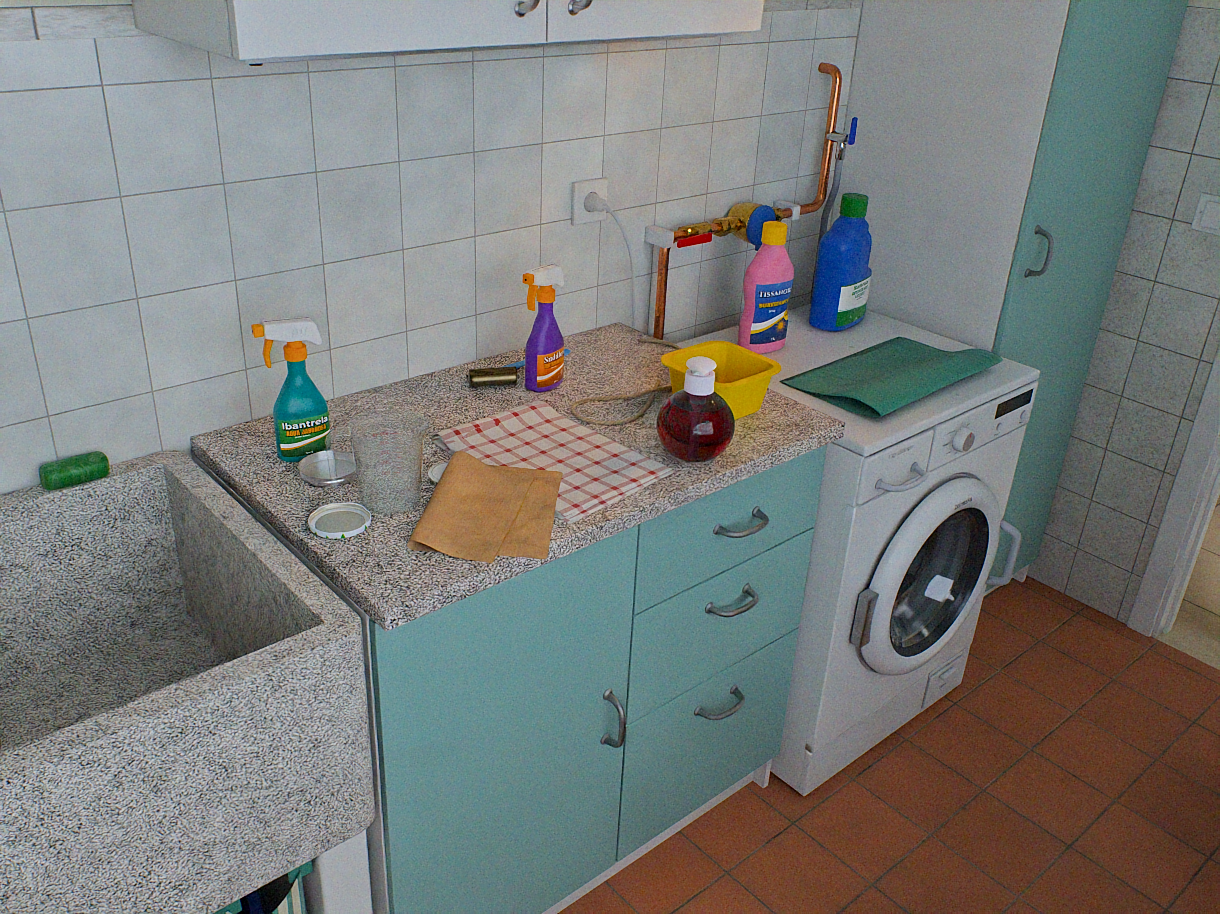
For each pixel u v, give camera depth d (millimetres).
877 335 2386
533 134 1945
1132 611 2882
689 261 2350
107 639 1709
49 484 1557
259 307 1716
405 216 1832
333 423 1784
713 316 2474
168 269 1597
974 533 2305
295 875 1484
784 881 2097
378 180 1772
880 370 2188
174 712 1177
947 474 2146
